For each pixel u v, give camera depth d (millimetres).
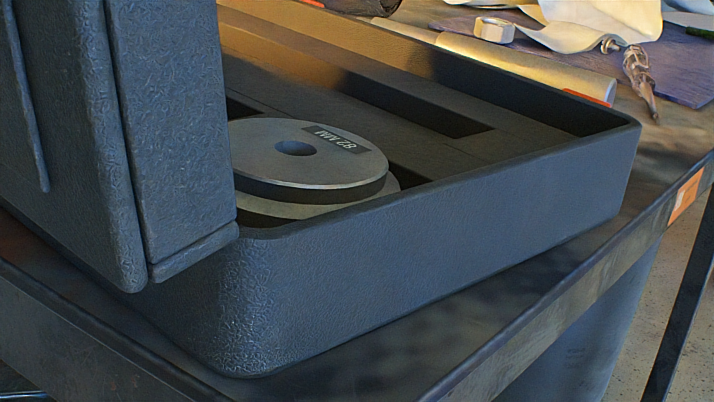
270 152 329
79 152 198
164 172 206
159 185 206
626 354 2080
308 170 318
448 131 450
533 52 736
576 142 367
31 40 192
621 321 1732
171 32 192
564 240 391
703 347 2160
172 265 219
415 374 284
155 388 294
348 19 525
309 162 325
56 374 327
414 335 306
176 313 269
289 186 305
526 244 361
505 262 353
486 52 624
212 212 223
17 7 191
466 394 345
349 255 273
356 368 283
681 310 1503
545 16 861
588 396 1793
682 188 584
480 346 306
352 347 294
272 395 263
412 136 398
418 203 290
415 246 299
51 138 206
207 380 264
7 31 193
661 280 2489
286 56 516
